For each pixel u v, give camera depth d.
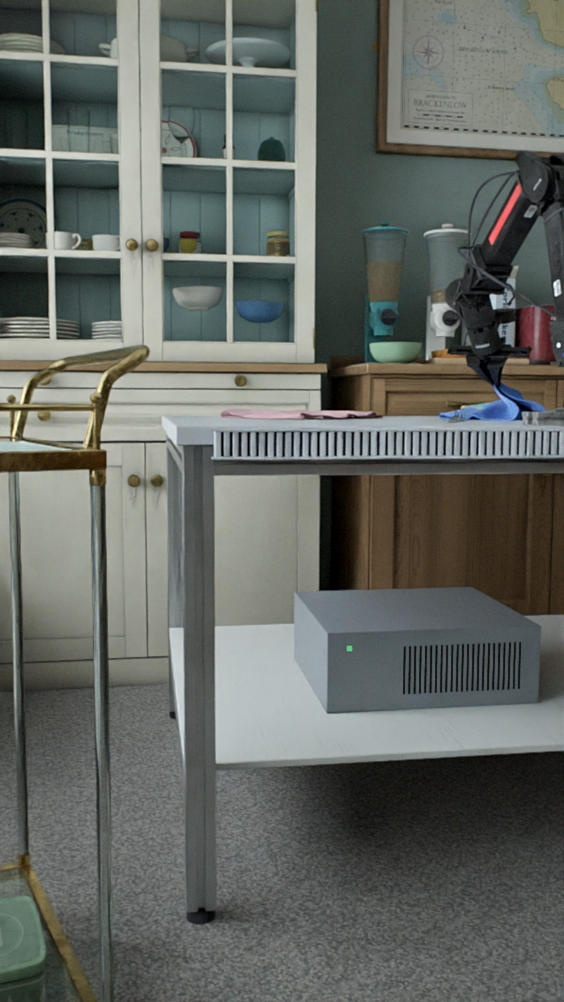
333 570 3.032
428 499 2.580
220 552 2.565
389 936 1.362
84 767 1.988
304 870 1.553
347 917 1.412
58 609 2.506
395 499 2.569
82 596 2.513
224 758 1.435
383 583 2.583
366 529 2.598
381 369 2.496
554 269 1.457
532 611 2.668
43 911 1.236
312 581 2.610
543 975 1.270
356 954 1.317
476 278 1.685
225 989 1.238
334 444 1.307
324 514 3.067
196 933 1.368
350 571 2.796
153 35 2.472
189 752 1.360
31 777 1.934
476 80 2.990
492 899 1.464
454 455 1.335
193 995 1.225
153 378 2.476
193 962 1.297
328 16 2.900
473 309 1.715
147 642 2.652
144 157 2.501
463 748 1.480
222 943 1.343
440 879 1.525
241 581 2.583
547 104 3.038
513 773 1.963
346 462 1.361
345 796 1.846
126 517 2.503
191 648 1.344
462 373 2.536
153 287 2.541
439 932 1.373
